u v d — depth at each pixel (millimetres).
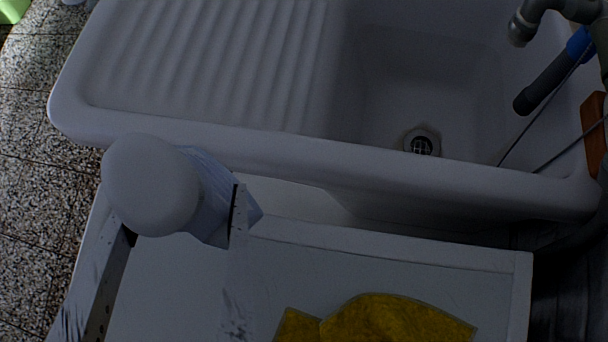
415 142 752
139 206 155
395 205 546
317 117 539
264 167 405
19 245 1261
